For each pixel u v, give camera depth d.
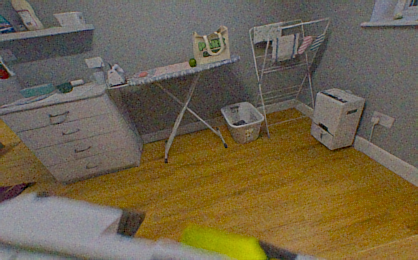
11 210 0.073
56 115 1.481
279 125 2.233
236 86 2.248
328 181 1.454
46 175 2.084
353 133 1.647
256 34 1.911
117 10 1.651
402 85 1.266
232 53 2.046
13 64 1.692
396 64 1.271
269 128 2.211
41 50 1.681
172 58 1.940
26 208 0.077
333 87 1.826
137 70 1.924
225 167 1.763
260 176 1.603
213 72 2.105
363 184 1.388
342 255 1.036
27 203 0.080
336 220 1.196
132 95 2.036
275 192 1.442
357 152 1.669
